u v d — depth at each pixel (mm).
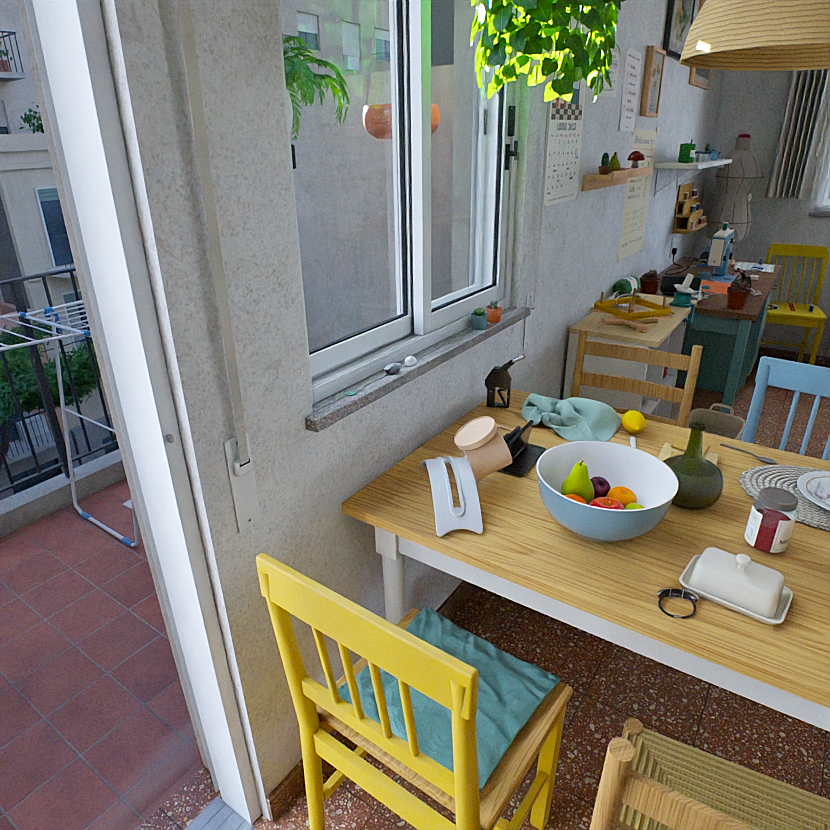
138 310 858
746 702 1663
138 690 1743
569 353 2355
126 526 2512
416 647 765
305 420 1174
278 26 908
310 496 1245
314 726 1127
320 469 1252
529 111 1665
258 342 1029
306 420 1171
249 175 931
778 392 3707
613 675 1767
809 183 3640
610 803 654
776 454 1465
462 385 1704
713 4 849
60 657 1857
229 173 900
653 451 1492
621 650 1855
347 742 1584
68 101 770
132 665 1829
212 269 915
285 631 994
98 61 730
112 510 2624
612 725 1613
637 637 1053
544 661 1824
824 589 1020
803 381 1691
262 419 1079
